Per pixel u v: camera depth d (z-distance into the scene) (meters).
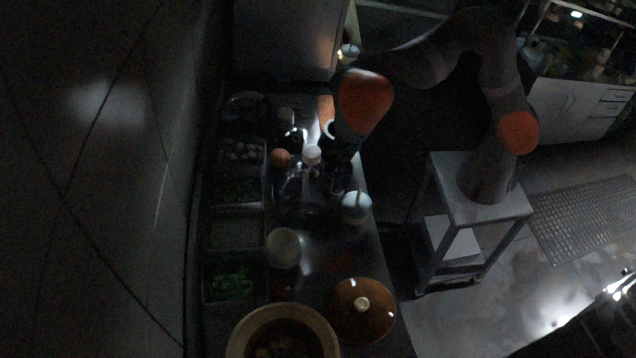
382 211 1.812
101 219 0.208
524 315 1.707
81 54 0.184
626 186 3.261
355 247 0.812
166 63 0.442
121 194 0.265
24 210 0.091
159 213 0.389
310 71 1.186
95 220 0.195
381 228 1.722
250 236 0.640
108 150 0.242
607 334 1.650
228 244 0.587
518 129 1.131
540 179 2.755
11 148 0.085
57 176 0.140
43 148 0.124
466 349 1.405
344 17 1.142
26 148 0.103
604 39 5.829
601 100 3.029
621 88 3.026
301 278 0.664
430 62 0.817
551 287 1.947
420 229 1.625
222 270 0.538
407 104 2.682
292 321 0.532
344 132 0.744
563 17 7.270
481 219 1.250
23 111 0.101
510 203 1.392
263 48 1.021
